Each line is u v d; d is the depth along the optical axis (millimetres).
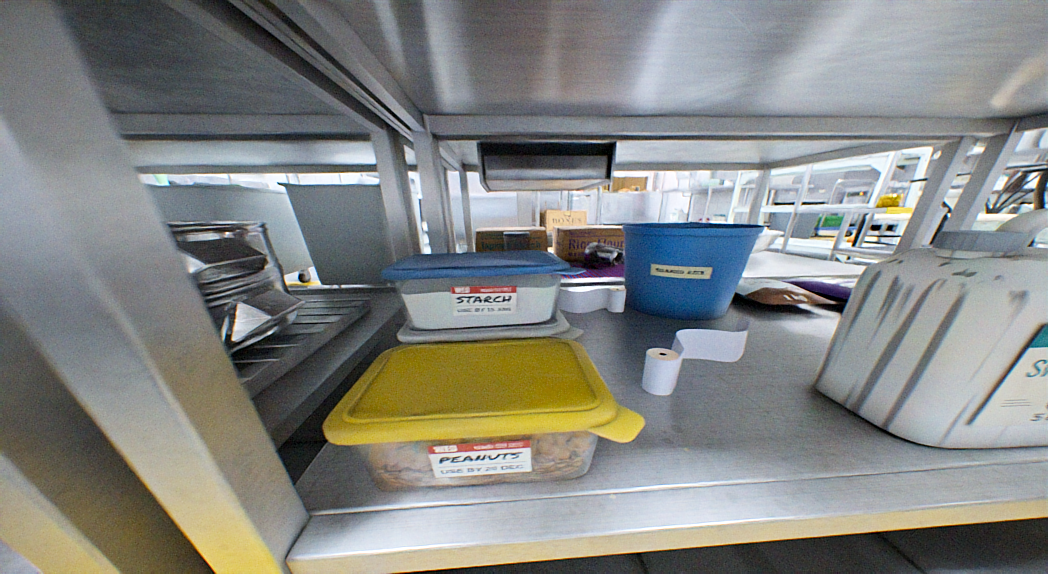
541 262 379
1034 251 287
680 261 582
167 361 144
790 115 747
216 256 372
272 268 510
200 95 570
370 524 230
